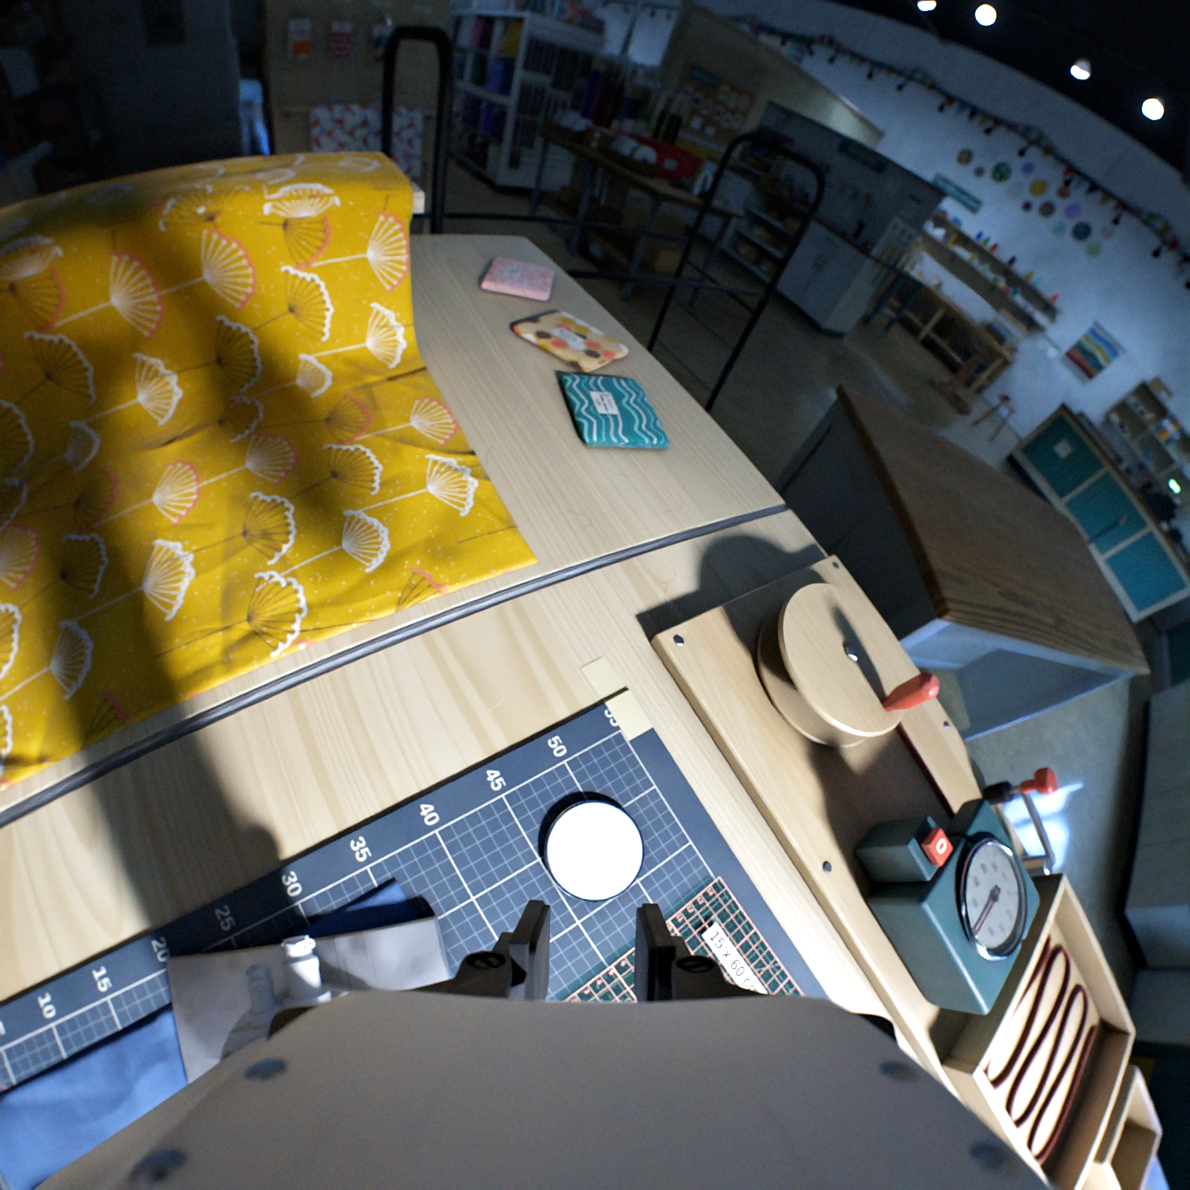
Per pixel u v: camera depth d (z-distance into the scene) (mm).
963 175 4118
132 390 267
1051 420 3806
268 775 236
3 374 165
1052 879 387
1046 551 966
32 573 199
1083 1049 328
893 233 2763
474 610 343
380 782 263
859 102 4385
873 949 309
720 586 438
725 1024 59
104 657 211
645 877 294
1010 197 3862
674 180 2256
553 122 2164
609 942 267
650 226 2157
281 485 318
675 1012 64
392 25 645
